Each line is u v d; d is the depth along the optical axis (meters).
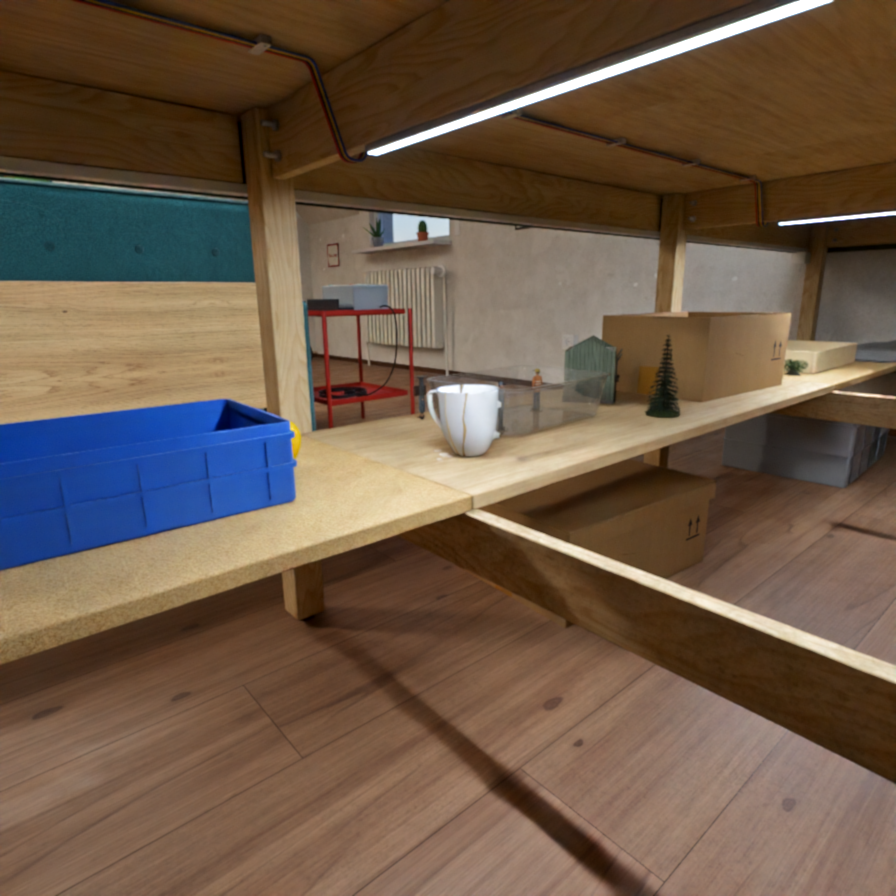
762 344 1.296
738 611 0.440
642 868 0.588
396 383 3.962
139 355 1.739
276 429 0.606
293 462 0.623
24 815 0.659
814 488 1.721
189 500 0.564
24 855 0.611
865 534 1.390
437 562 1.275
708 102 0.841
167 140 0.811
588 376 1.186
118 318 1.686
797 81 0.763
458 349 4.224
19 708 0.833
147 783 0.701
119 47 0.632
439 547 0.697
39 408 1.601
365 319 4.864
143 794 0.685
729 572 1.210
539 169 1.270
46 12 0.554
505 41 0.499
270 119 0.831
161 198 1.726
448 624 1.032
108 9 0.535
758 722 0.786
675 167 1.269
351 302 2.316
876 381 2.349
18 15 0.559
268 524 0.573
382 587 1.168
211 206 1.817
